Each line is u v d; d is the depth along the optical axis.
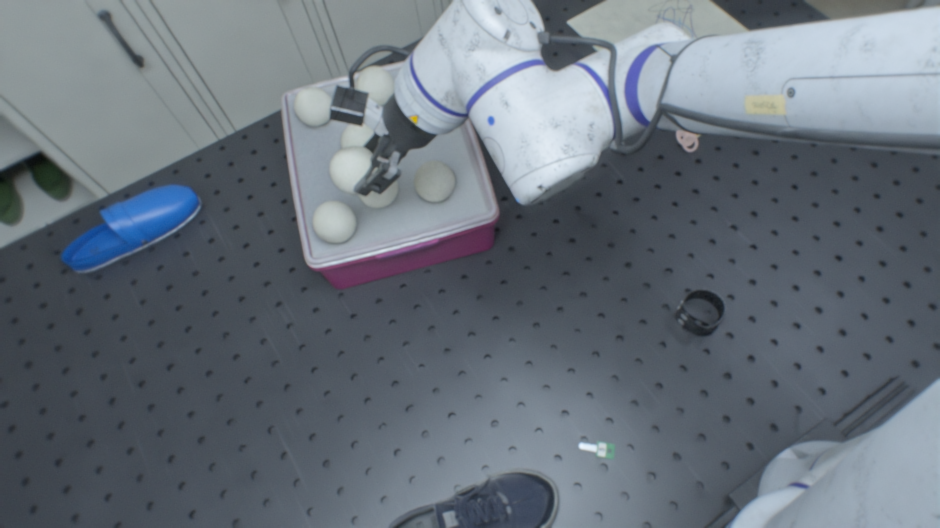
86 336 1.096
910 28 0.361
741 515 0.574
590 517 0.911
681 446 0.950
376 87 1.101
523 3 0.654
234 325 1.089
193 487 0.964
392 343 1.056
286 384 1.034
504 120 0.625
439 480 0.947
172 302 1.118
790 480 0.822
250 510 0.943
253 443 0.990
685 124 0.565
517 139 0.623
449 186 1.006
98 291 1.137
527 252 1.124
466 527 0.837
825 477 0.410
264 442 0.990
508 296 1.085
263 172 1.244
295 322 1.085
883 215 1.118
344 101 0.753
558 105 0.623
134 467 0.984
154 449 0.995
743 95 0.473
